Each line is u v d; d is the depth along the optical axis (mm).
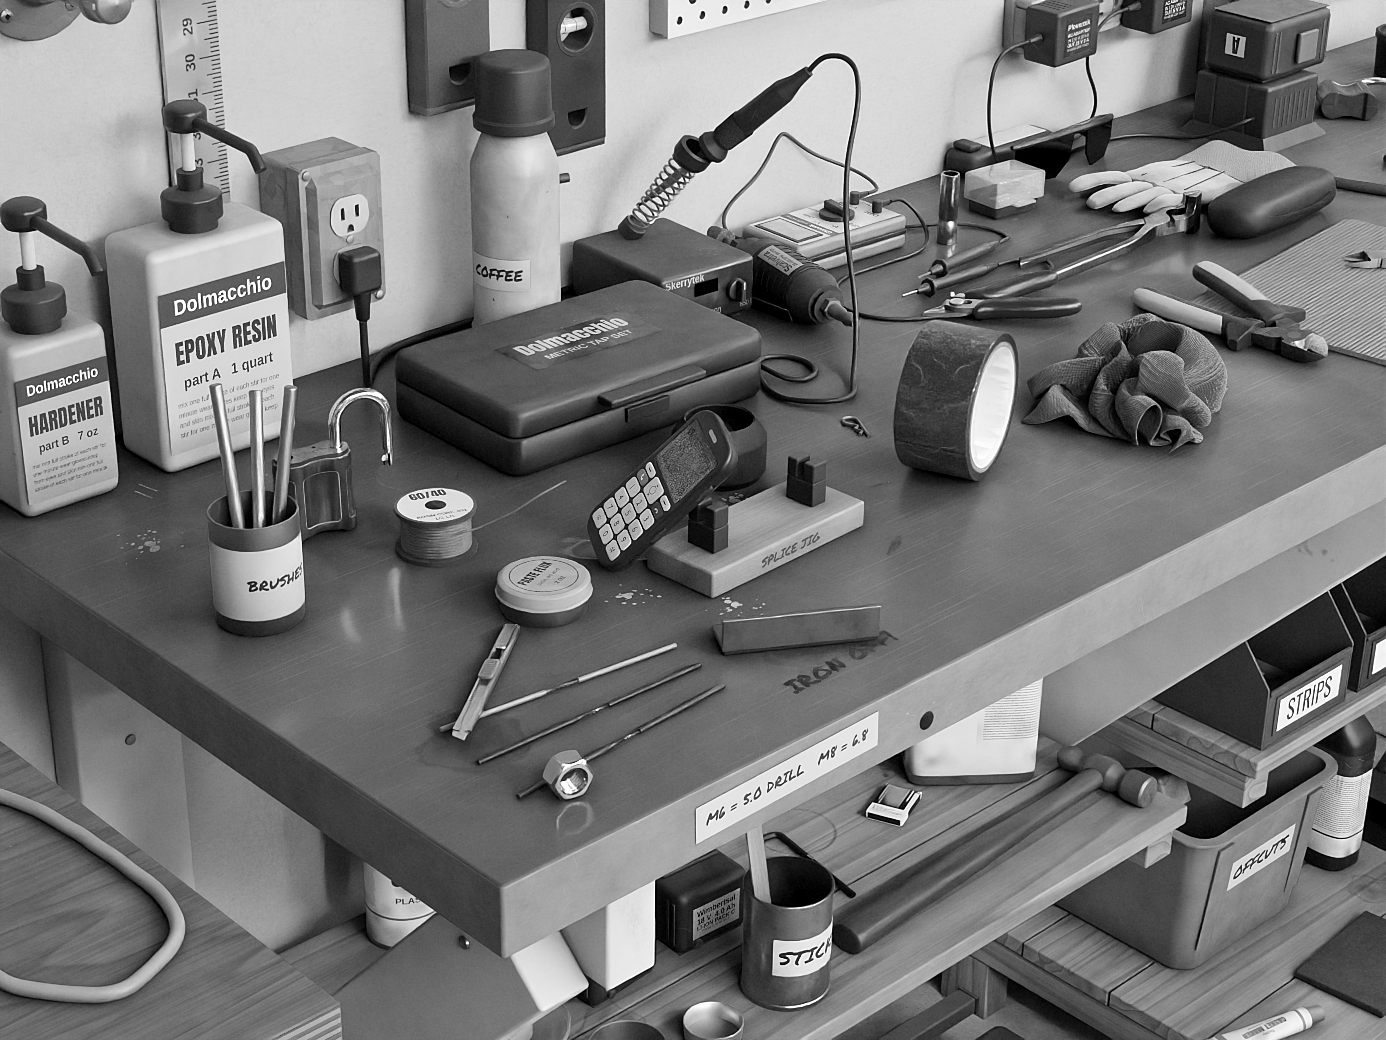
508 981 1467
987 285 2067
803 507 1686
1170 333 1863
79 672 1825
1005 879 2167
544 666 1528
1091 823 2247
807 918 1963
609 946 1450
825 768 1484
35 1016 1294
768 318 2038
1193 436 1808
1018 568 1652
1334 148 2456
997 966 2702
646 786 1409
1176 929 2585
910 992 2790
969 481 1770
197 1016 1296
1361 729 2715
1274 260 2161
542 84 1866
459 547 1648
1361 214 2284
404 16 1875
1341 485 1807
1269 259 2163
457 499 1659
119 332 1743
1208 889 2554
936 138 2354
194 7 1738
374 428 1836
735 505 1687
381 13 1860
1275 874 2655
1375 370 1959
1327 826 2759
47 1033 1282
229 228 1732
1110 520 1717
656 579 1631
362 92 1872
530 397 1760
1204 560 1709
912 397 1722
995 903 2135
